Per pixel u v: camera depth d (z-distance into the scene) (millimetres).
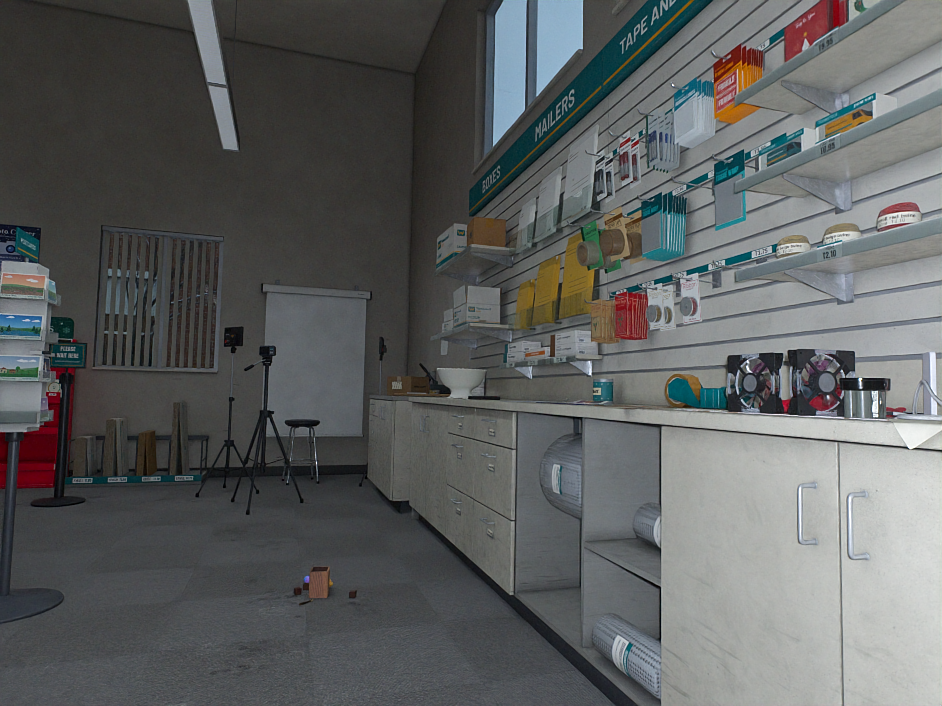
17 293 2349
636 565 1573
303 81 6372
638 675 1531
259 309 6109
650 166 2059
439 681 1817
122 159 5786
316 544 3405
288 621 2264
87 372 5598
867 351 1382
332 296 6265
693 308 1812
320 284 6315
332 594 2574
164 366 5843
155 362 5817
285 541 3458
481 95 4519
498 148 3958
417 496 3889
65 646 2008
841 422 942
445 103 5383
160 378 5789
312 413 6144
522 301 3284
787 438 1073
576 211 2691
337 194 6422
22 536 3451
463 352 4545
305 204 6310
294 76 6345
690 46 2045
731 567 1192
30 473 5100
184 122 5980
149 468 5395
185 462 5590
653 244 2002
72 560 2997
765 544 1112
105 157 5741
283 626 2215
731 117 1721
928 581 832
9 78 5526
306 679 1812
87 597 2477
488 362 3927
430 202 5802
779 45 1669
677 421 1332
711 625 1240
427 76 6155
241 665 1896
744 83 1656
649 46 2228
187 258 5960
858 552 934
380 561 3089
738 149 1806
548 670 1904
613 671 1653
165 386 5799
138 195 5813
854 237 1298
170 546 3299
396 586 2697
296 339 6133
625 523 1873
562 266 2928
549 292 2949
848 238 1298
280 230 6216
